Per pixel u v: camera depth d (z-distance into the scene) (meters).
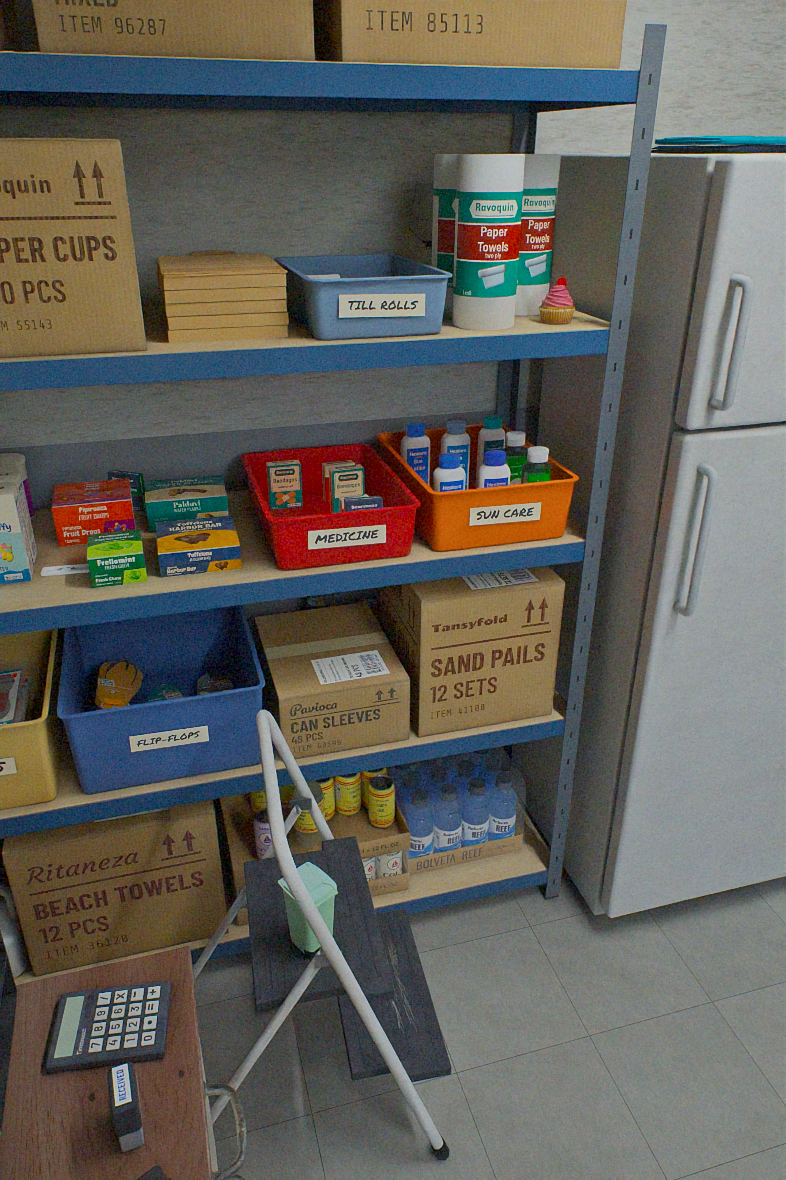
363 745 1.851
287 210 1.787
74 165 1.242
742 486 1.587
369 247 1.865
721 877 2.089
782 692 1.861
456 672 1.835
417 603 1.758
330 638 1.956
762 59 1.924
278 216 1.787
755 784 1.971
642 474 1.658
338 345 1.437
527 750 2.398
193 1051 1.026
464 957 2.044
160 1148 0.928
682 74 1.889
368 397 2.011
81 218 1.273
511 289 1.528
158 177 1.696
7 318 1.303
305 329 1.549
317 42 1.402
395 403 2.036
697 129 1.951
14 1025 1.057
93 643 2.037
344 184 1.796
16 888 1.763
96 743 1.664
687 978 1.995
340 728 1.814
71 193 1.256
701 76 1.903
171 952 1.152
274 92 1.251
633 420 1.665
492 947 2.070
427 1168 1.624
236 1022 1.893
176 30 1.205
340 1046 1.842
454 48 1.311
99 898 1.835
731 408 1.506
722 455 1.544
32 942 1.835
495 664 1.855
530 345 1.532
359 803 2.134
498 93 1.336
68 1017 1.051
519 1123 1.698
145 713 1.663
